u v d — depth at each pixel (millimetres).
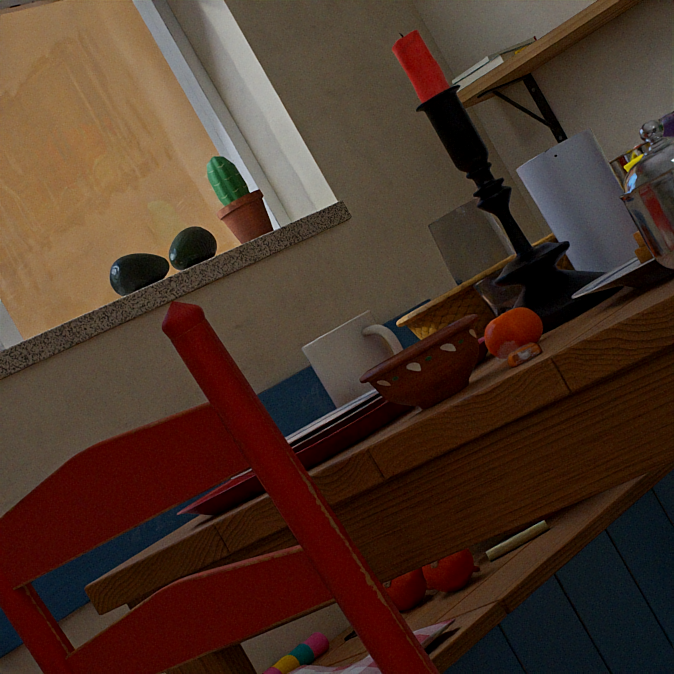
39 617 1337
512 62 3049
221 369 1132
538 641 2211
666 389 1277
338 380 1766
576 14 2952
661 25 3098
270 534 1501
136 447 1206
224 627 1227
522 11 3244
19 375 2359
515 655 2174
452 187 3221
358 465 1419
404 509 1455
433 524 1442
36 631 1334
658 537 2480
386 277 2984
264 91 2988
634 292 1473
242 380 1139
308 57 3077
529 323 1501
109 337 2497
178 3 3034
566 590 2290
